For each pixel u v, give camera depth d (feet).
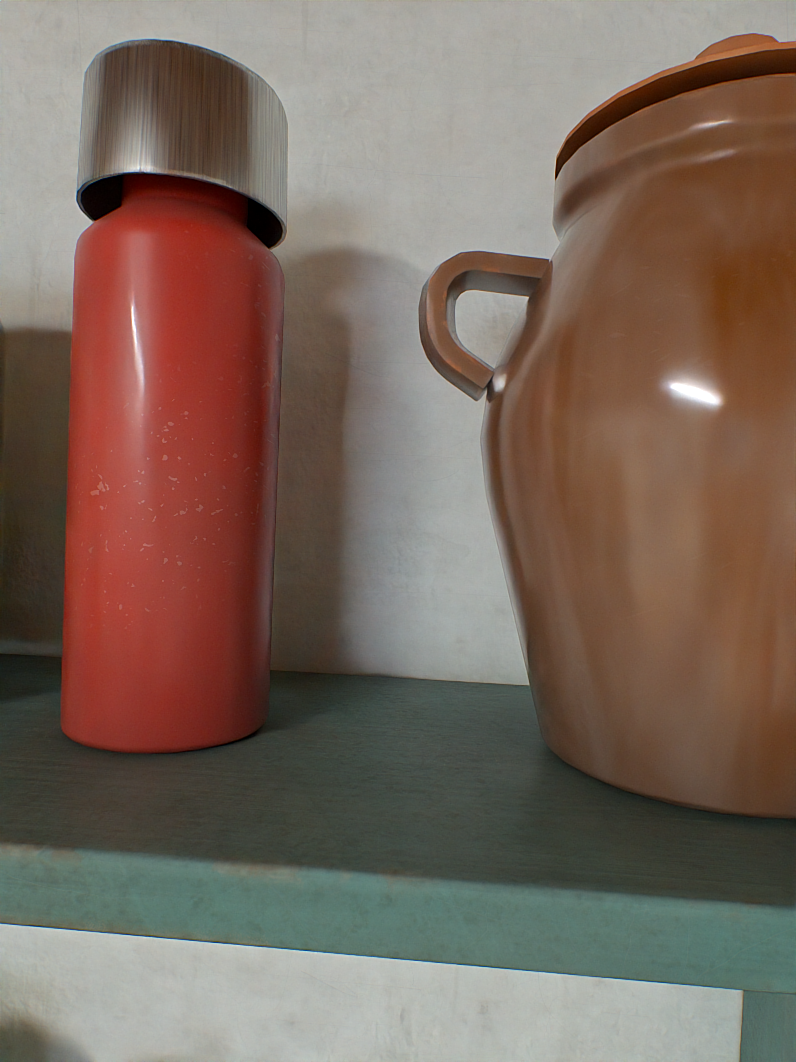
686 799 0.705
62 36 1.273
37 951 1.326
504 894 0.557
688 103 0.686
